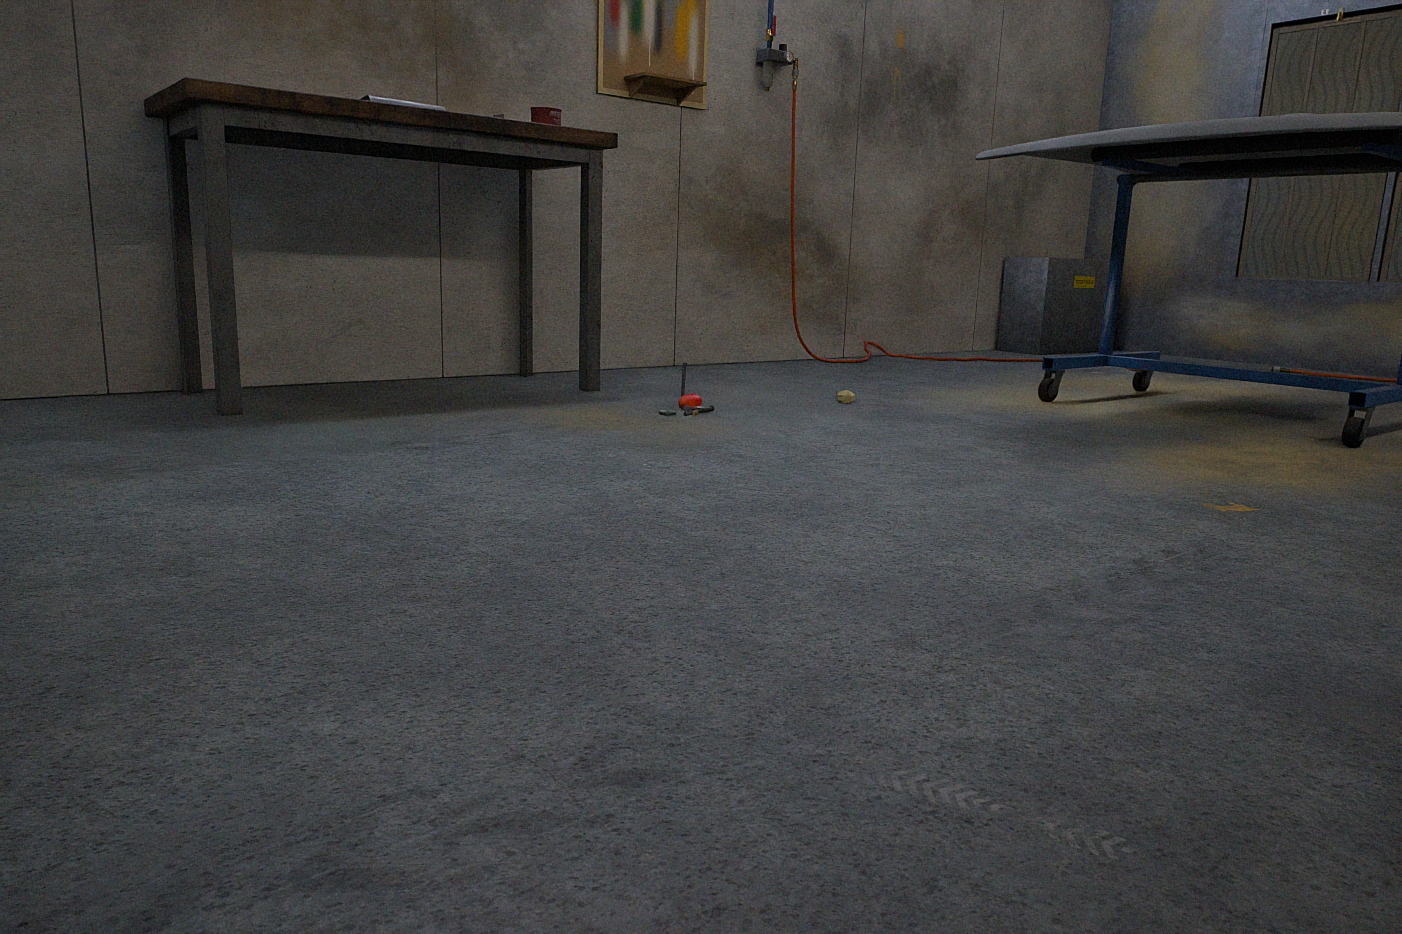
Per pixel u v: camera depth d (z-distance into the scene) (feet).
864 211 14.580
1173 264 17.217
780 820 2.476
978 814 2.534
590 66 11.317
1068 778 2.730
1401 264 14.621
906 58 14.541
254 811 2.436
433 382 10.493
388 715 2.961
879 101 14.354
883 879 2.252
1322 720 3.145
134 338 8.940
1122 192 10.820
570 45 11.111
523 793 2.559
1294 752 2.926
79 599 3.826
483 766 2.686
